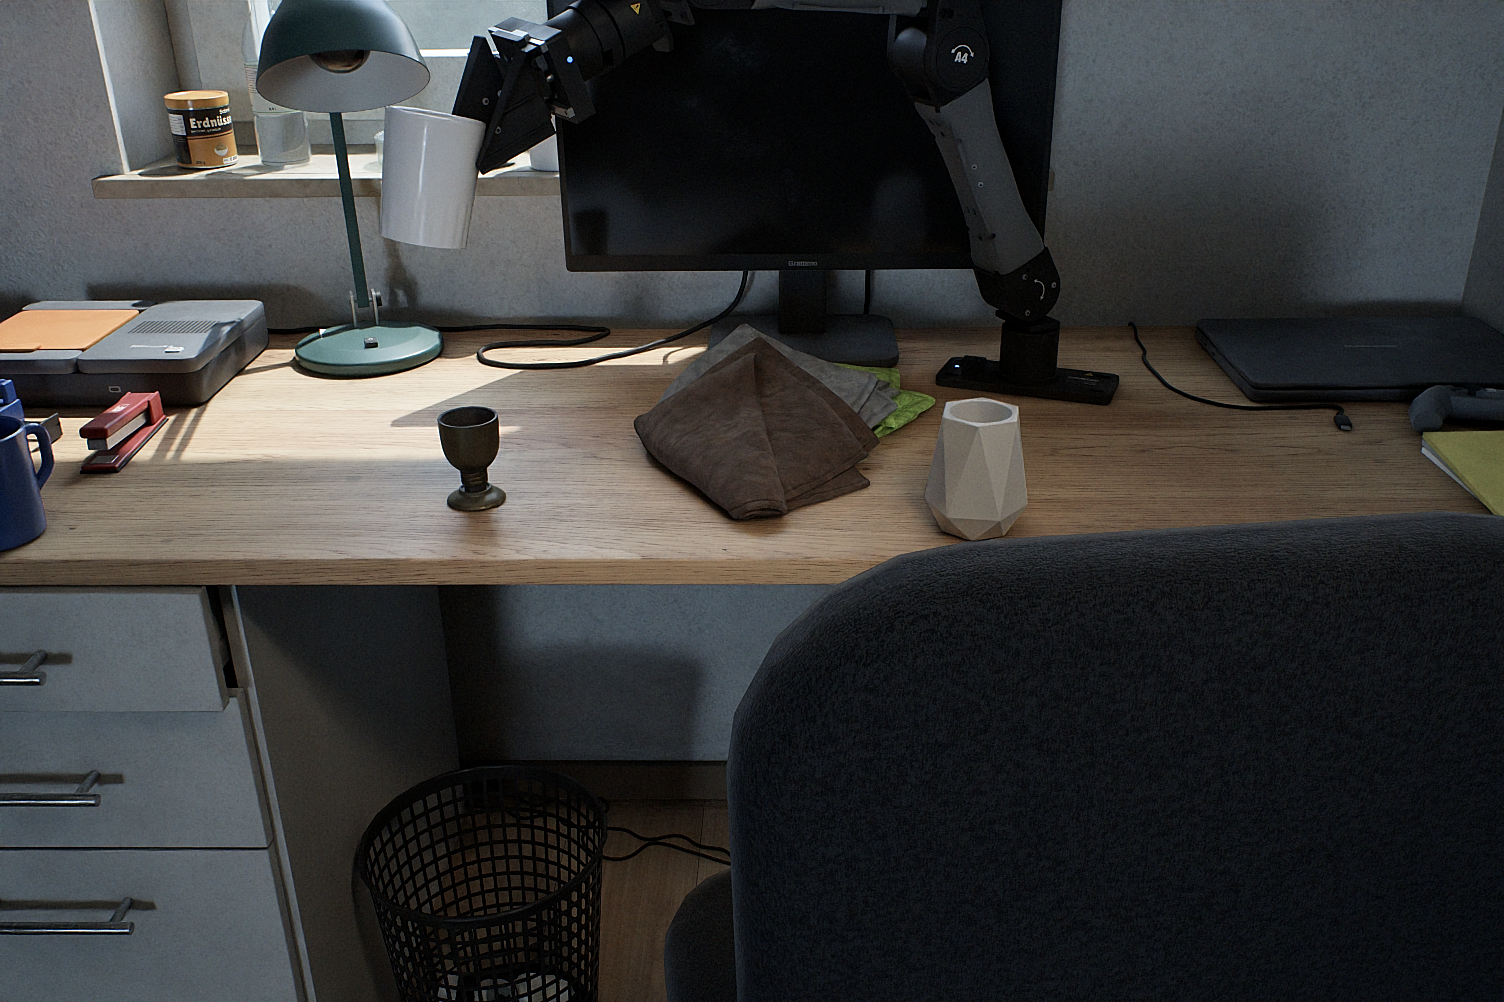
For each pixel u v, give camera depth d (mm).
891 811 554
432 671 1830
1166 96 1612
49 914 1324
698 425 1272
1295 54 1589
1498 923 634
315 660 1384
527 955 1426
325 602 1414
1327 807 582
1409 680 550
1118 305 1720
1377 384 1414
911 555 541
